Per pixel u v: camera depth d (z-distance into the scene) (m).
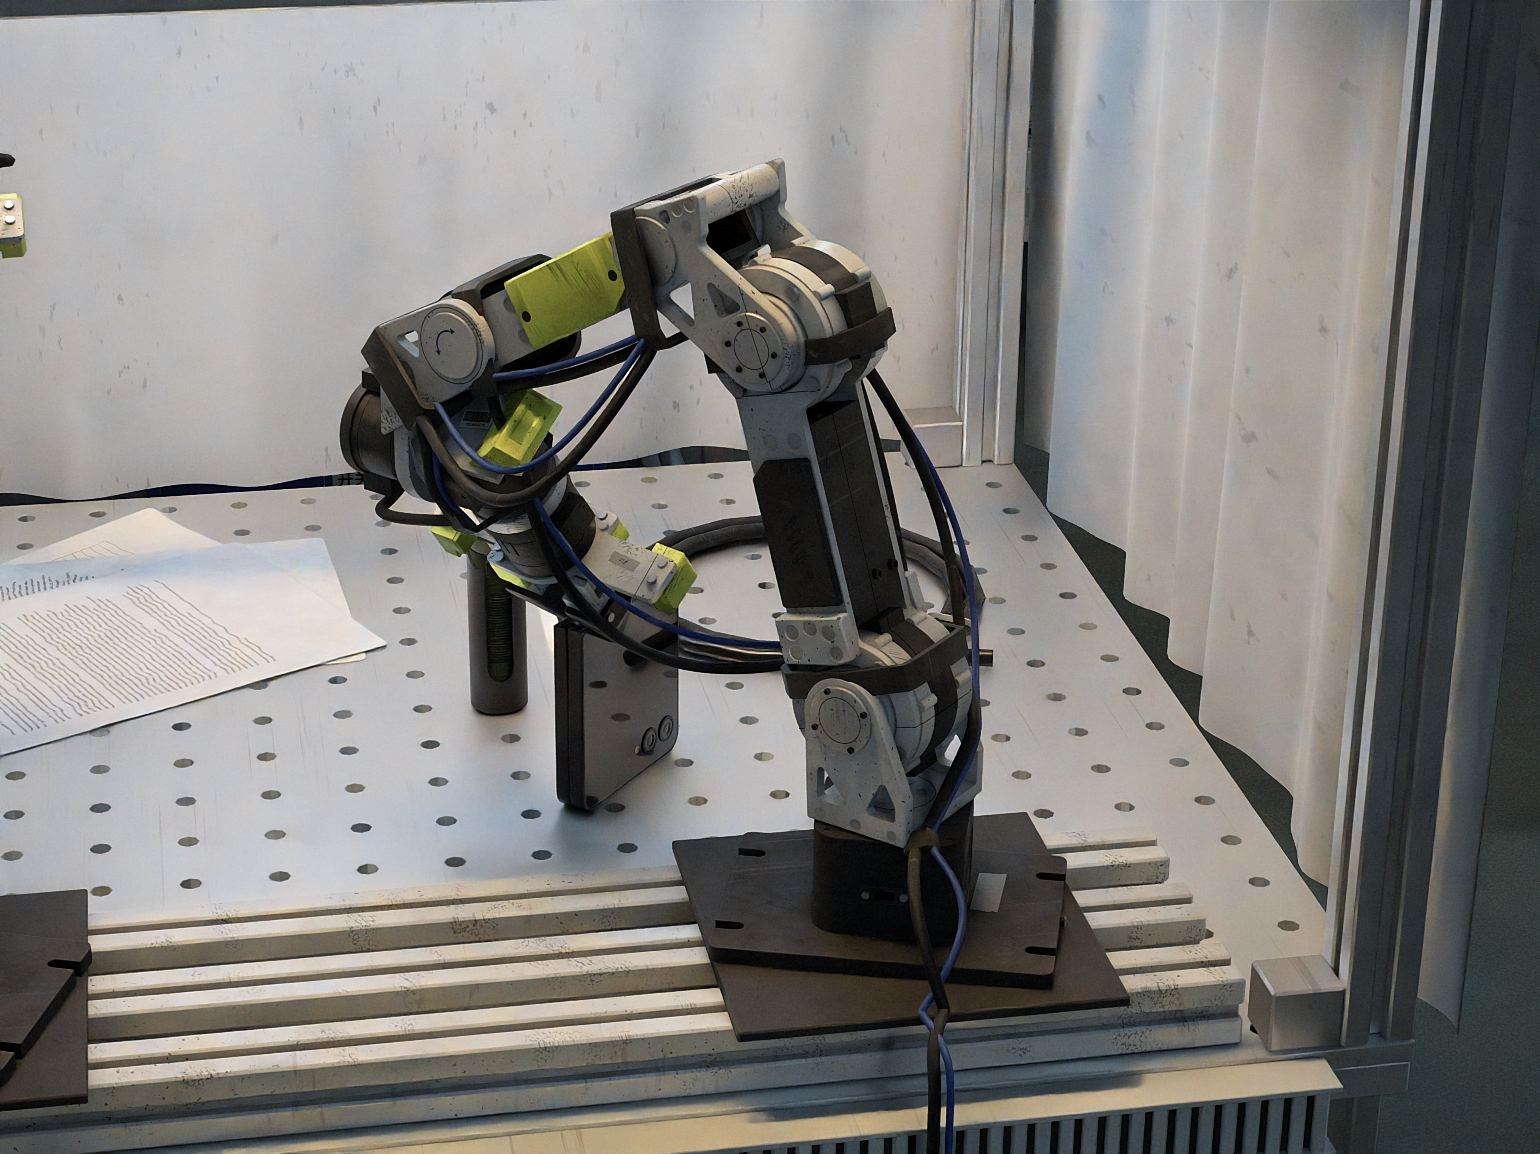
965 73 2.362
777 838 1.799
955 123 2.396
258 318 2.354
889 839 1.672
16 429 2.362
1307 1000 1.697
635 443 2.455
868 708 1.651
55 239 2.296
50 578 2.242
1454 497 1.589
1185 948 1.724
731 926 1.716
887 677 1.646
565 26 2.316
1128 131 2.193
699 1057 1.659
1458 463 1.582
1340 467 1.789
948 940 1.699
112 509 2.358
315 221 2.337
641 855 1.893
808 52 2.356
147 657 2.127
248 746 2.015
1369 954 1.690
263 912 1.749
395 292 2.376
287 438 2.398
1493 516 1.620
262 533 2.321
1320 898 3.331
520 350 1.716
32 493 2.380
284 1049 1.631
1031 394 2.475
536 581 1.845
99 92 2.263
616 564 1.830
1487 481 1.618
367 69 2.302
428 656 2.137
